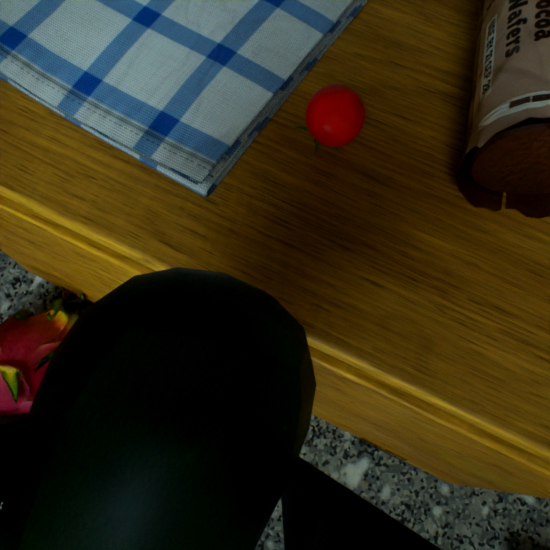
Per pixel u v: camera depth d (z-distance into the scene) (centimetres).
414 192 22.3
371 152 23.0
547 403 19.2
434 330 20.0
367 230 21.5
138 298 6.9
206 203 21.5
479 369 19.5
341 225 21.5
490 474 25.2
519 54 18.8
